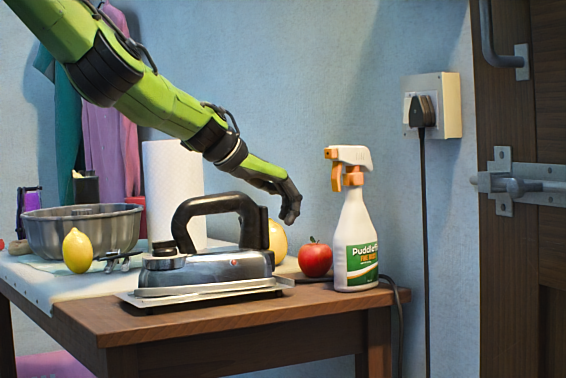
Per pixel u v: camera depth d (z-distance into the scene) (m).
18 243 1.961
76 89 1.231
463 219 1.264
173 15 2.232
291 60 1.686
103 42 1.193
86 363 1.401
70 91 2.945
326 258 1.518
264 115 1.821
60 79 2.932
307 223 1.704
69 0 1.195
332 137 1.581
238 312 1.278
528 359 0.888
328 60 1.560
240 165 1.509
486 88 0.911
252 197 1.919
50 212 1.956
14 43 3.163
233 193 1.376
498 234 0.921
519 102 0.858
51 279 1.604
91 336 1.212
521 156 0.866
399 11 1.342
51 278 1.615
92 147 2.807
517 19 0.840
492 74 0.897
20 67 3.184
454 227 1.286
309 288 1.437
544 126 0.824
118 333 1.200
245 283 1.353
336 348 1.390
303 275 1.566
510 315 0.913
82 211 1.853
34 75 3.209
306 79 1.642
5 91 3.173
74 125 2.954
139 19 2.481
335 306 1.331
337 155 1.343
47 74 2.958
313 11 1.586
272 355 1.346
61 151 2.960
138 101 1.267
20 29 3.164
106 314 1.315
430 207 1.335
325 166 1.616
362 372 1.425
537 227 0.854
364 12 1.433
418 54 1.313
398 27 1.351
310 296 1.368
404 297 1.380
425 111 1.233
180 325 1.235
